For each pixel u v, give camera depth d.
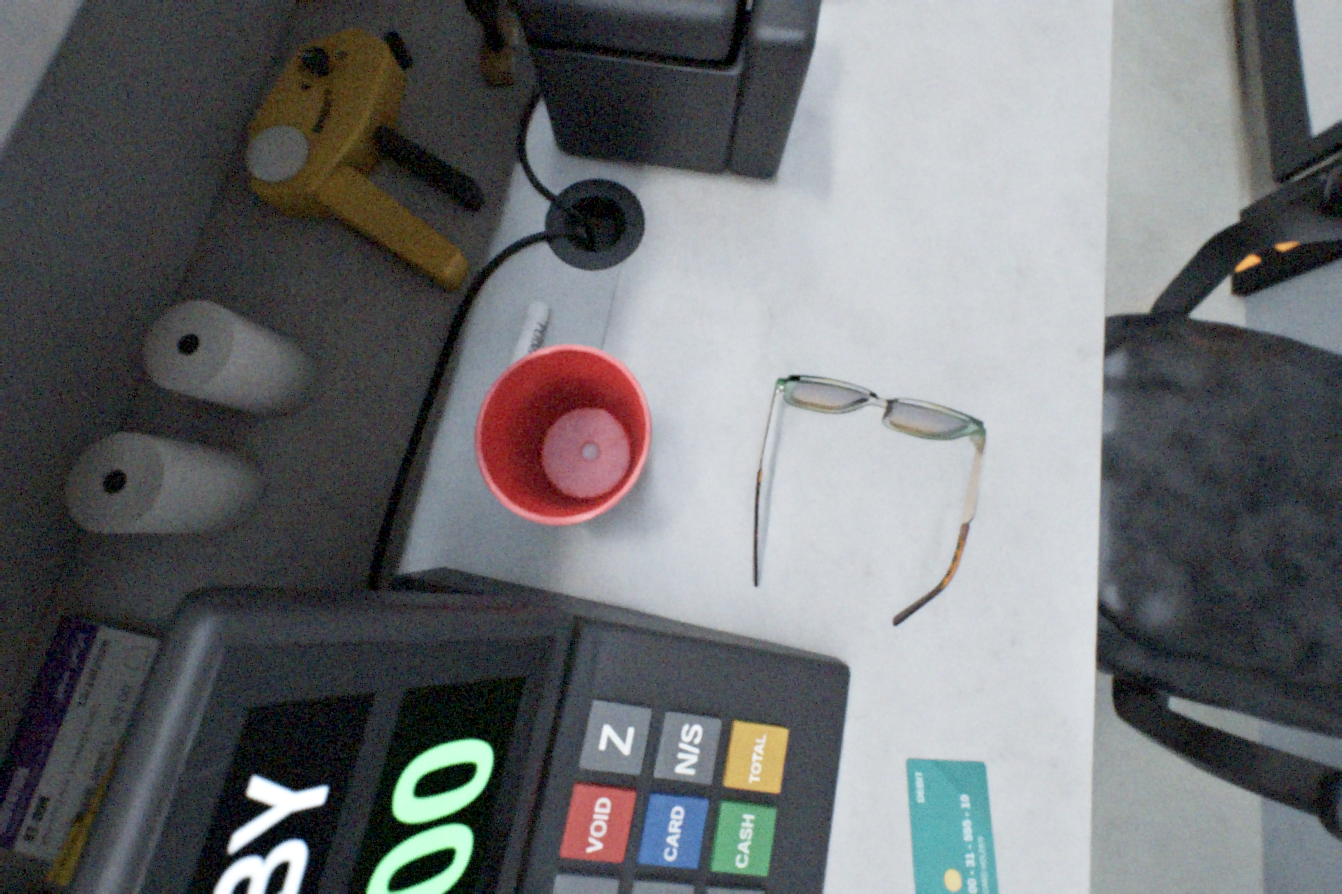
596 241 0.618
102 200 0.363
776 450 0.383
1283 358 0.666
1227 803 0.980
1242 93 1.291
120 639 0.363
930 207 0.420
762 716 0.306
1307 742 0.927
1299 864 0.907
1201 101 1.293
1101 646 0.606
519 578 0.369
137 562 0.380
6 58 0.119
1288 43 1.138
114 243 0.375
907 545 0.366
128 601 0.375
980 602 0.356
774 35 0.302
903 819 0.331
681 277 0.414
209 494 0.341
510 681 0.227
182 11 0.390
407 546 0.377
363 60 0.423
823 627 0.356
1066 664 0.347
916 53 0.451
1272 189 1.181
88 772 0.345
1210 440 0.605
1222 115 1.283
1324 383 0.633
